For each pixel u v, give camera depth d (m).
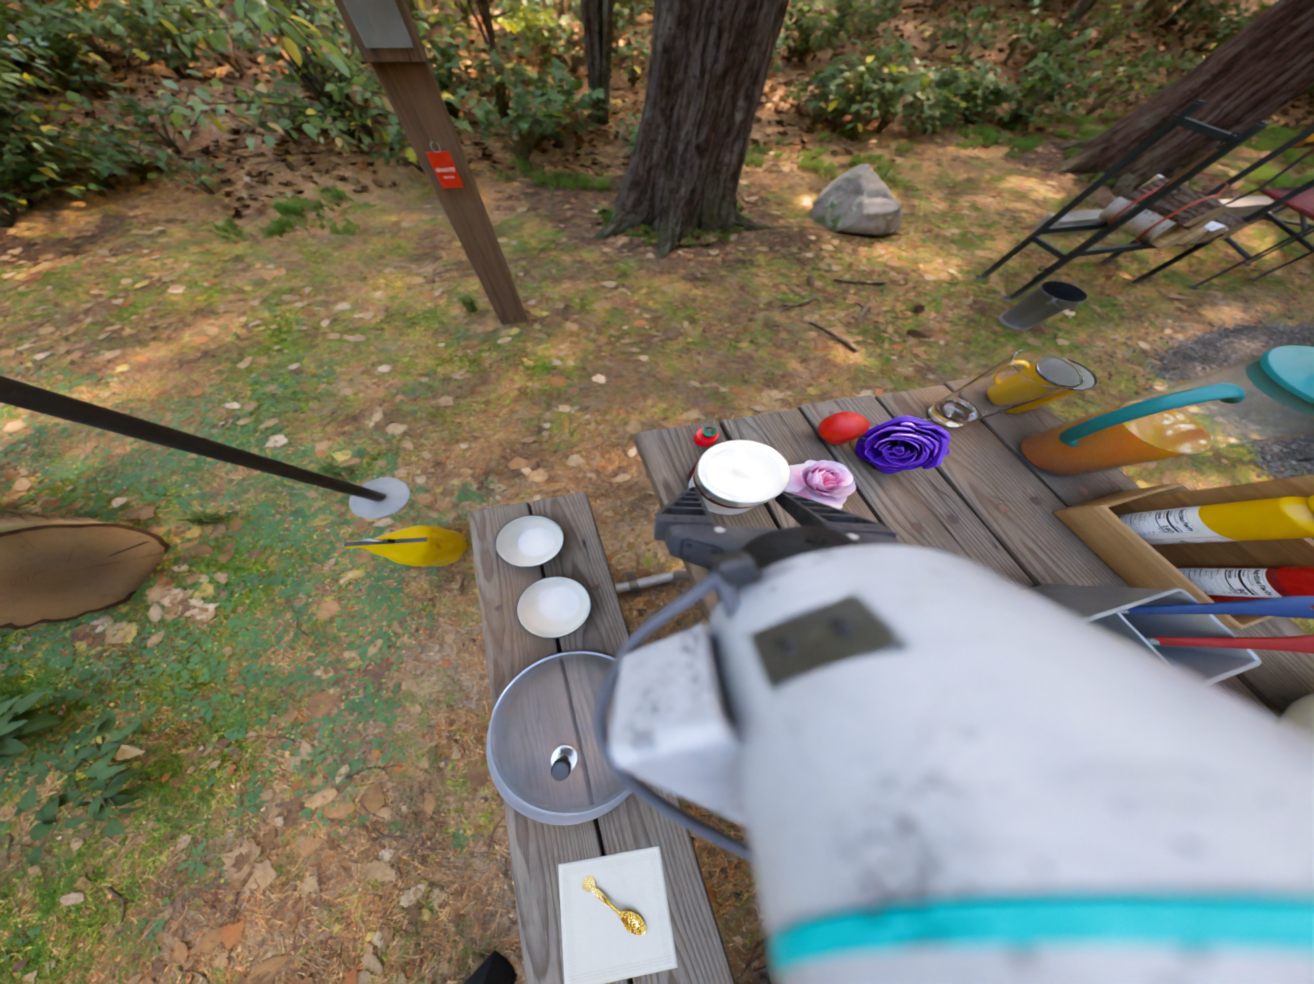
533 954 0.441
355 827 0.788
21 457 1.202
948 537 0.422
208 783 0.814
